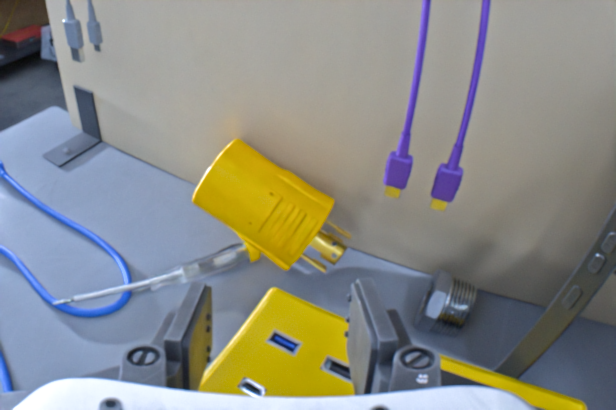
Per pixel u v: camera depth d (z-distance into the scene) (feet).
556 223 0.352
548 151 0.365
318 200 0.645
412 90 0.445
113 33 1.064
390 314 0.275
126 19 1.007
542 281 0.366
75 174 1.129
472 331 0.400
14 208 1.001
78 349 0.581
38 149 1.285
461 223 0.492
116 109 1.166
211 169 0.728
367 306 0.274
